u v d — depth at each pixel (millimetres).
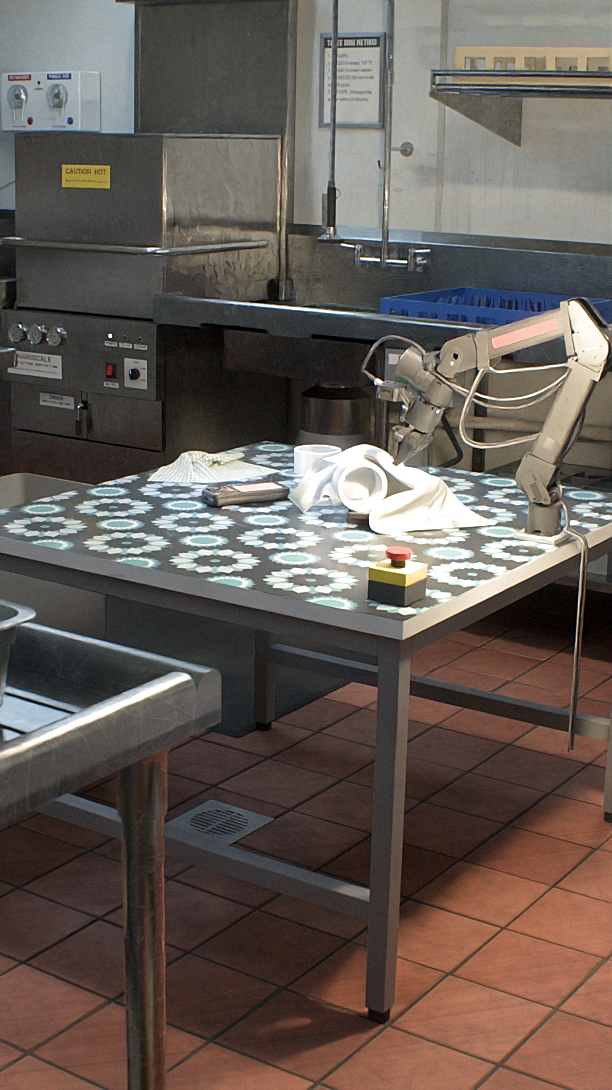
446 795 3496
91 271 4982
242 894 3021
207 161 4904
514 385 5009
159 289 4842
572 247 4740
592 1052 2496
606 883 3083
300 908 2973
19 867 3109
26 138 5022
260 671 3816
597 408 4862
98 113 5705
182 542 2802
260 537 2846
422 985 2700
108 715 1369
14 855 3160
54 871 3097
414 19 4927
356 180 5176
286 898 3011
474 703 3494
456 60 4301
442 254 4975
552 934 2881
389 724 2440
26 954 2775
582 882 3087
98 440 5092
